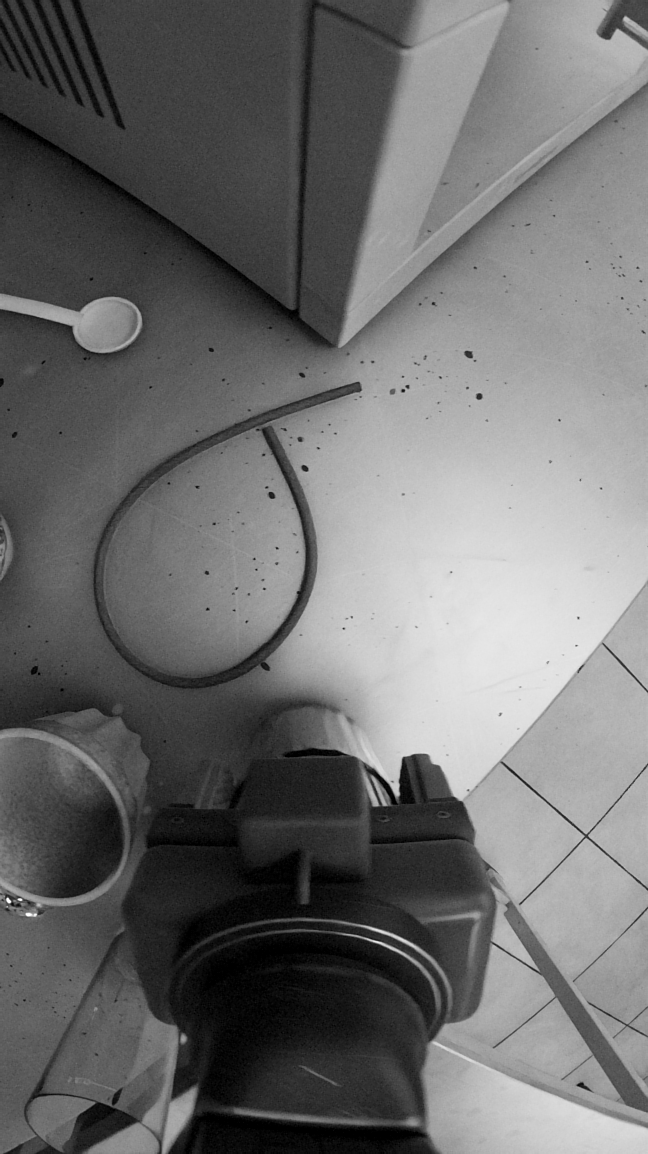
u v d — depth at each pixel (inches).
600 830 49.48
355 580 12.81
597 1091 50.20
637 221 13.02
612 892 49.65
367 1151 2.78
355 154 5.85
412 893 5.48
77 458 12.55
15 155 12.35
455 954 5.35
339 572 12.79
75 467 12.55
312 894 5.11
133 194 11.78
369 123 5.17
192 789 8.34
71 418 12.53
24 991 12.57
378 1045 3.70
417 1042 4.08
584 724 49.26
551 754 49.17
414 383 12.82
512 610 12.95
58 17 5.93
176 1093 14.12
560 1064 49.85
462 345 12.85
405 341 12.80
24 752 10.87
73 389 12.53
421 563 12.86
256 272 11.38
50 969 12.60
